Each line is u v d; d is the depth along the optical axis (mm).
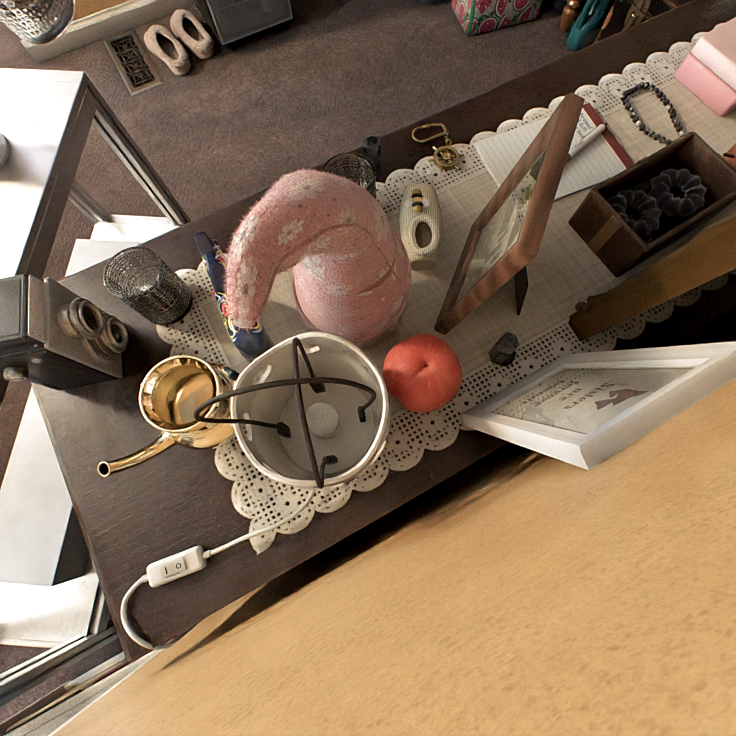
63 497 938
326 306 362
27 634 951
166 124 1547
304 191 200
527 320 485
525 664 99
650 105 575
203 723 185
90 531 422
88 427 452
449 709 98
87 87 836
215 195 1459
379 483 434
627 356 362
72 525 937
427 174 543
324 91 1591
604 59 600
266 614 386
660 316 486
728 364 258
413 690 115
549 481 274
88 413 456
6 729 855
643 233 468
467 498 401
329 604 281
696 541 108
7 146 759
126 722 270
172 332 481
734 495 120
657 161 491
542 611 118
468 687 102
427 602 179
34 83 810
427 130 564
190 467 440
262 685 192
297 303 433
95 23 1612
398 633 162
